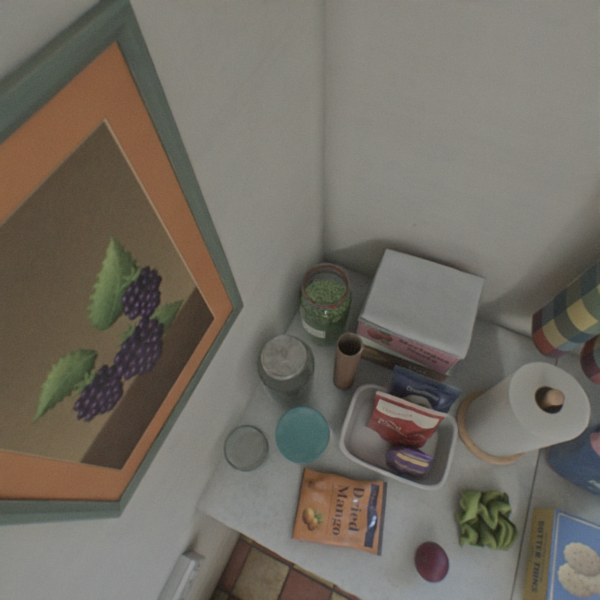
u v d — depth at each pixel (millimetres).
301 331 966
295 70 506
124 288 346
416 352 793
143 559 641
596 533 698
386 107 605
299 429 777
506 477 816
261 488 813
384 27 511
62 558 422
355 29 529
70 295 293
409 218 786
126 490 483
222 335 577
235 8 355
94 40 229
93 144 263
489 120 555
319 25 523
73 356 319
